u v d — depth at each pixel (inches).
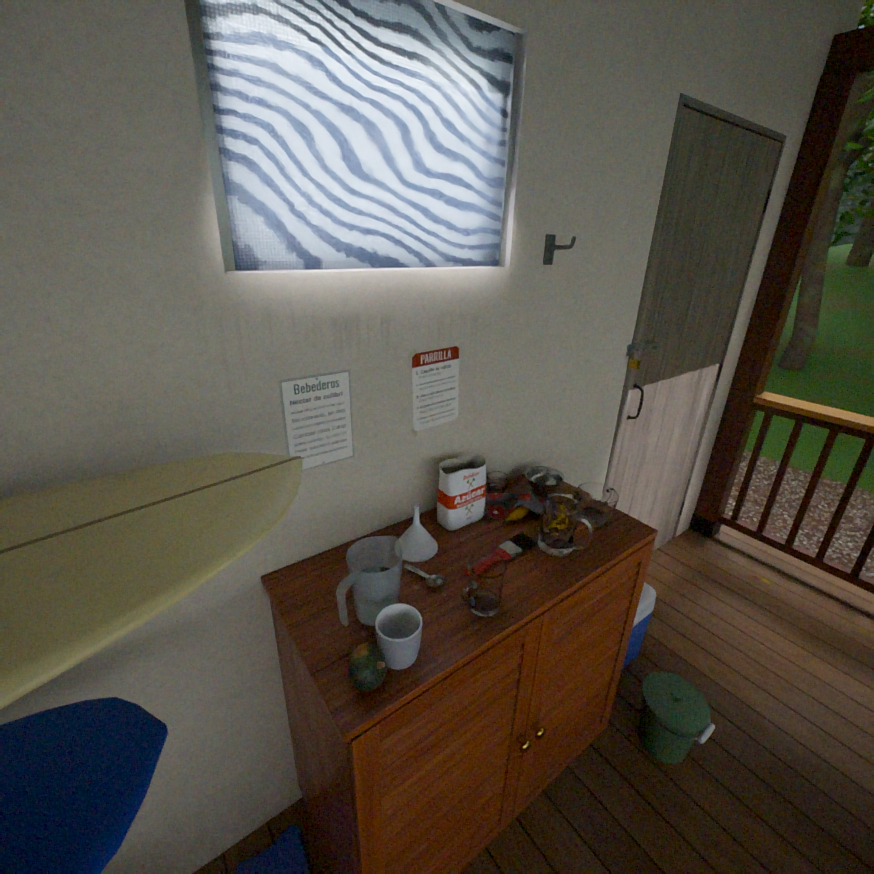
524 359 52.13
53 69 23.11
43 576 17.01
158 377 30.44
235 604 39.72
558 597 38.86
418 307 41.10
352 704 29.41
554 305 52.21
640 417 73.93
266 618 42.21
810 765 58.41
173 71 25.88
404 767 33.10
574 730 52.88
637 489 82.35
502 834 50.84
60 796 22.97
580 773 56.89
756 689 68.24
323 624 35.40
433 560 42.73
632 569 47.66
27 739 26.32
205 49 27.76
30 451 27.61
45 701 32.85
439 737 34.53
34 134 23.44
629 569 47.41
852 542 102.95
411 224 41.31
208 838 46.85
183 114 26.77
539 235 47.20
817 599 86.05
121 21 24.00
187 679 39.29
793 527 90.57
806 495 87.63
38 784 23.66
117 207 26.35
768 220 78.67
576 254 51.63
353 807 31.56
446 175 41.49
